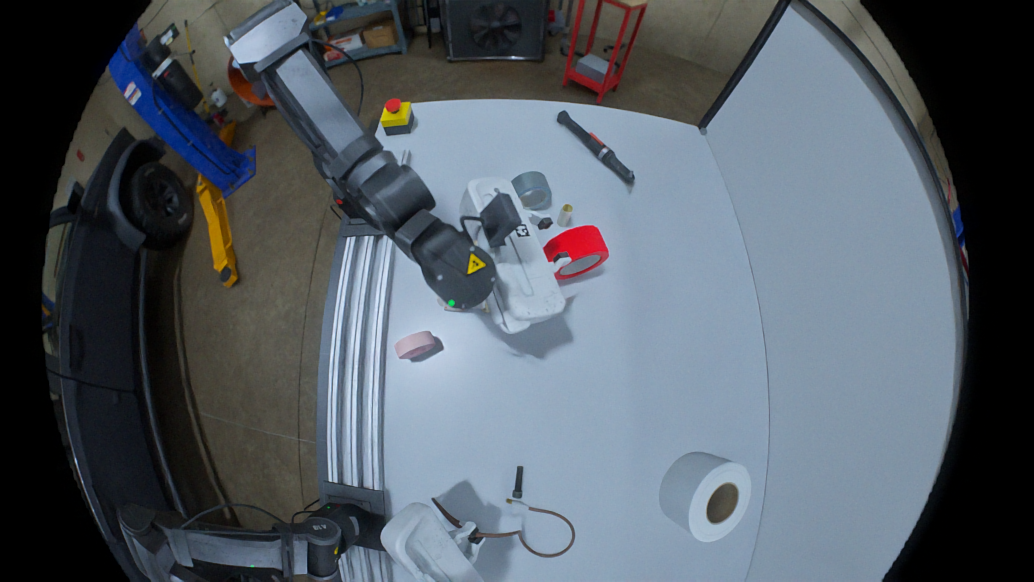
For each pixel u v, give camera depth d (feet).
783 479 1.266
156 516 0.326
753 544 1.288
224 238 4.647
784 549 0.980
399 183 0.769
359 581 1.243
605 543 1.372
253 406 4.114
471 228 1.121
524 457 1.514
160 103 2.057
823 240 1.126
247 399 4.137
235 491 3.608
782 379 1.488
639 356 1.671
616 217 1.911
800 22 0.617
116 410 1.605
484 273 0.816
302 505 3.714
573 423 1.567
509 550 1.362
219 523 3.307
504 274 1.022
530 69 6.385
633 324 1.721
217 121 5.585
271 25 0.441
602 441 1.541
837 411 0.951
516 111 2.160
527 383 1.621
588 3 5.914
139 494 1.326
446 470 1.484
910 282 0.455
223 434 3.902
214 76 5.541
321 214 5.118
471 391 1.603
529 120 2.133
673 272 1.819
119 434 1.473
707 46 6.390
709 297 1.781
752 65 1.323
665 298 1.769
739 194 1.906
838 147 0.834
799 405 1.289
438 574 0.866
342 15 4.972
